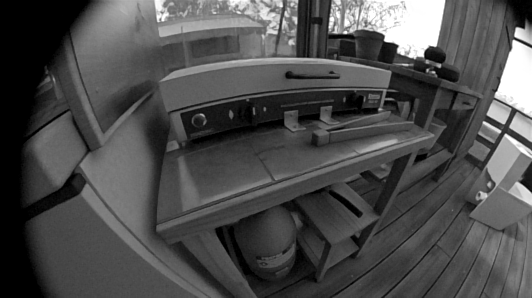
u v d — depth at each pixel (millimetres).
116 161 144
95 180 101
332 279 793
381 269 826
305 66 295
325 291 748
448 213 1119
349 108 416
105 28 85
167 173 230
